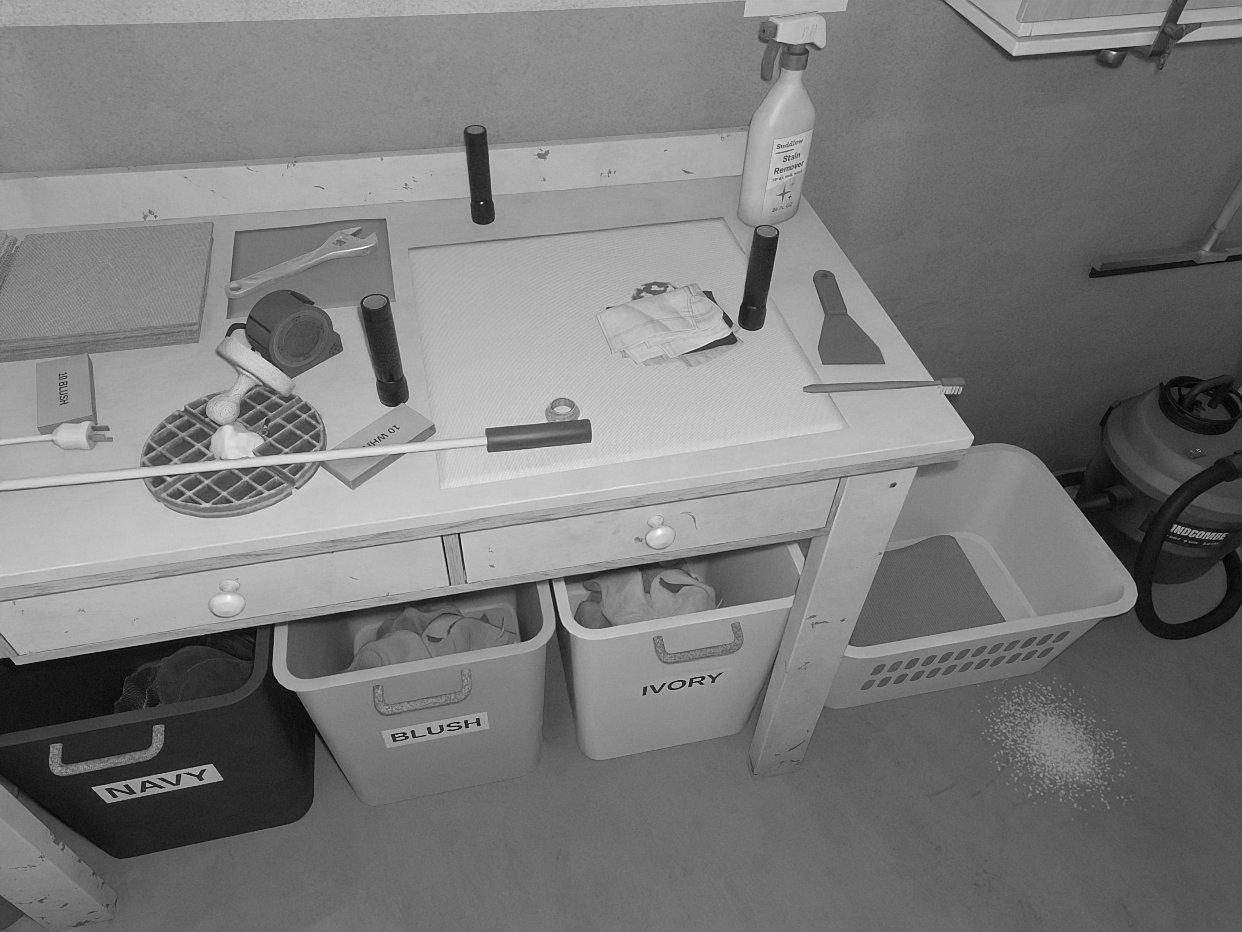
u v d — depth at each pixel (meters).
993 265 1.656
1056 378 1.930
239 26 1.103
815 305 1.139
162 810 1.385
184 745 1.256
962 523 1.967
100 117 1.144
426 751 1.438
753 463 0.938
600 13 1.183
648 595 1.552
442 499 0.888
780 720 1.455
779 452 0.950
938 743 1.673
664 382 1.023
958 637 1.518
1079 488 1.967
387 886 1.465
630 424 0.972
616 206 1.294
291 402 0.956
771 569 1.479
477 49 1.181
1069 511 1.730
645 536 1.026
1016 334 1.803
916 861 1.522
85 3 1.055
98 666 1.557
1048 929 1.457
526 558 1.007
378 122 1.220
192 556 0.843
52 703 1.393
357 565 0.952
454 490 0.897
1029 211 1.583
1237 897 1.506
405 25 1.142
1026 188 1.545
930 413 1.002
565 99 1.254
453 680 1.288
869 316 1.126
